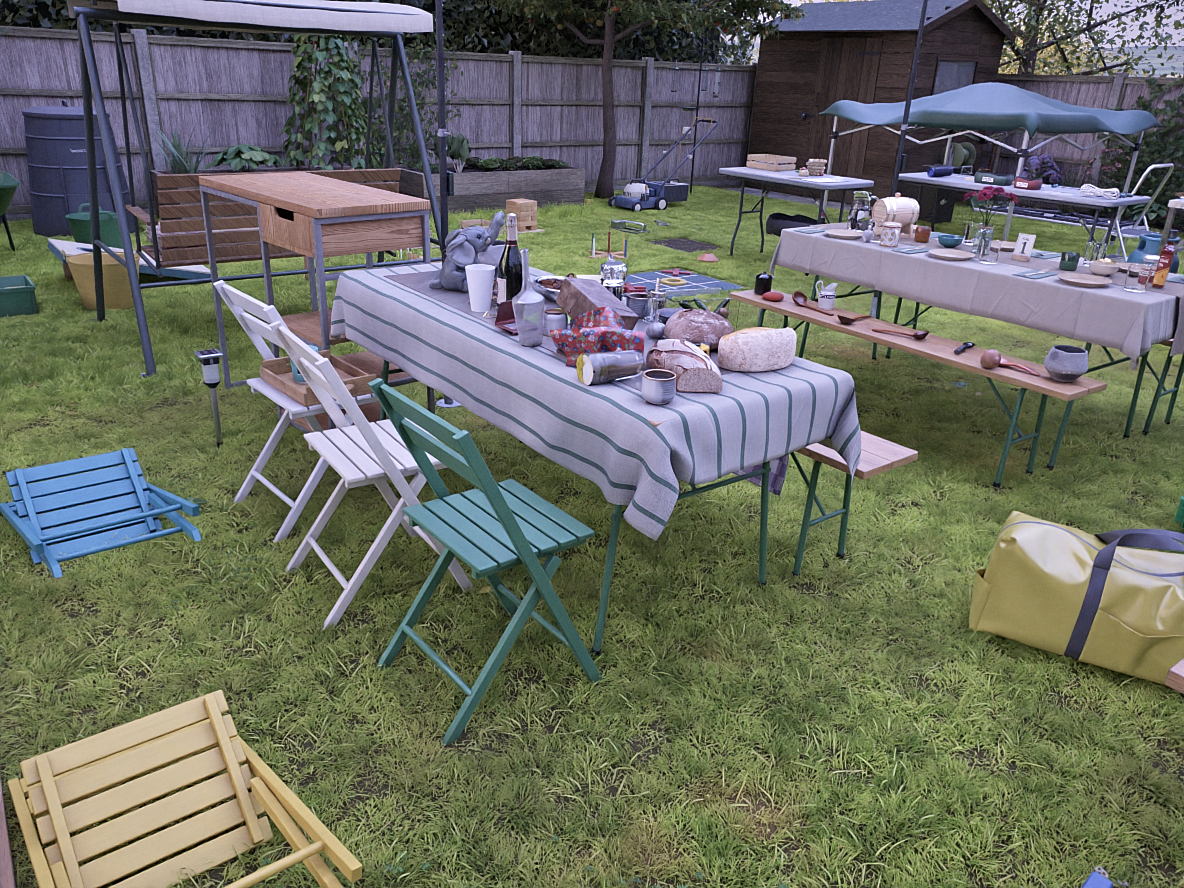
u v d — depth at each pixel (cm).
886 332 410.0
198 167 801.4
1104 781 216.2
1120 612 249.7
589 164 1156.0
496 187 966.9
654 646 258.3
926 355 383.7
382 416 348.3
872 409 450.8
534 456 382.2
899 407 452.4
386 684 238.8
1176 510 353.5
